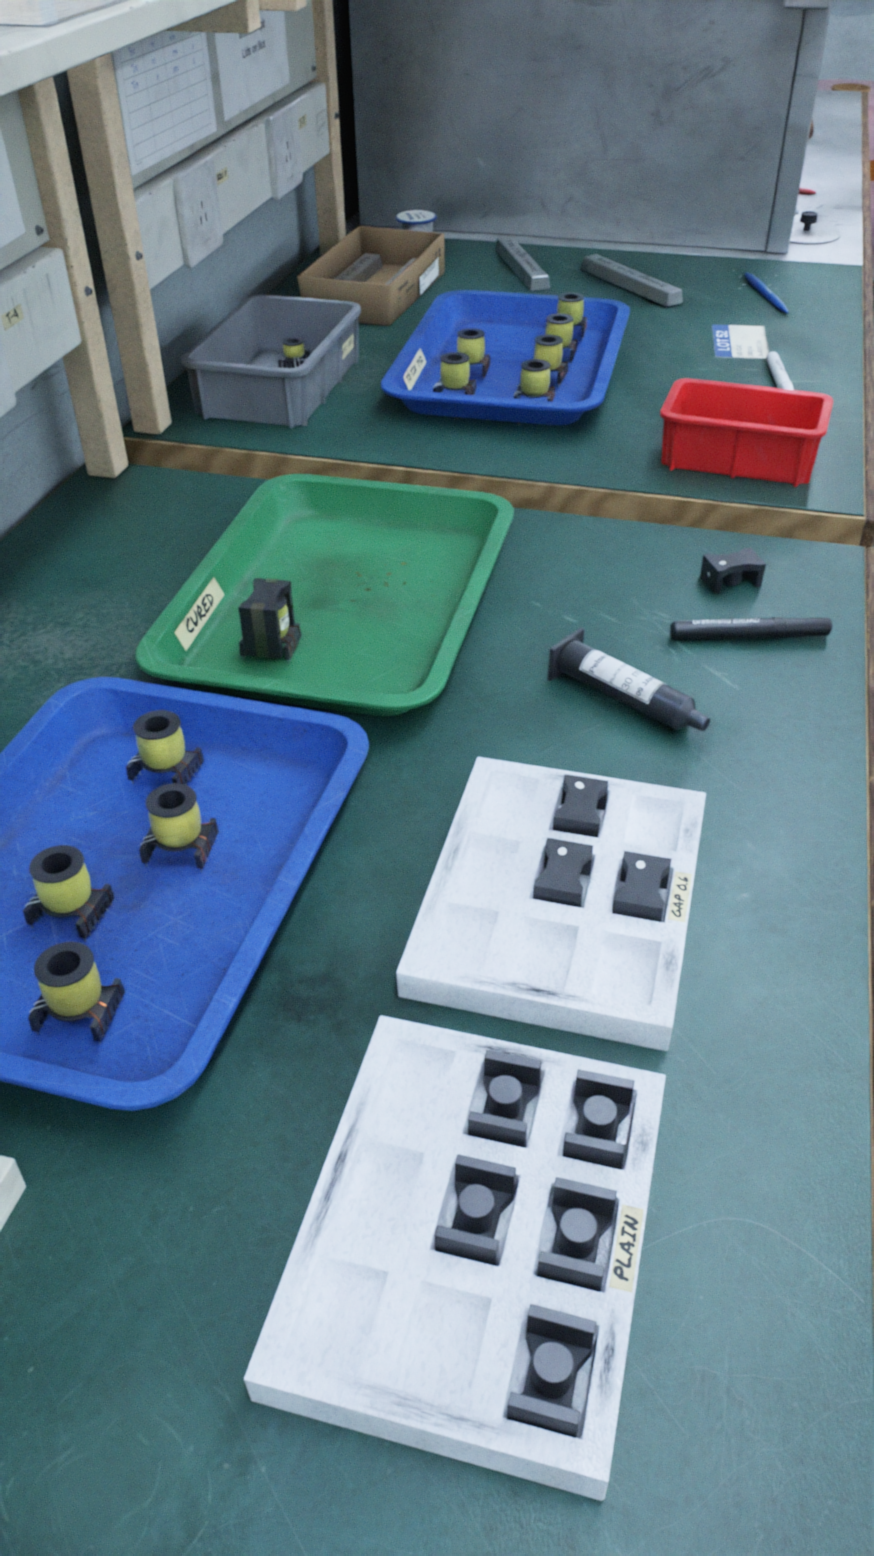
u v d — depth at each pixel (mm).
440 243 1546
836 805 774
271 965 678
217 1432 489
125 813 775
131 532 1063
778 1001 653
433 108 1629
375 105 1646
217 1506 469
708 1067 621
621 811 744
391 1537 460
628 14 1504
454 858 714
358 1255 525
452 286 1547
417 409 1240
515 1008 640
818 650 909
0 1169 555
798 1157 581
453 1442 471
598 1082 582
